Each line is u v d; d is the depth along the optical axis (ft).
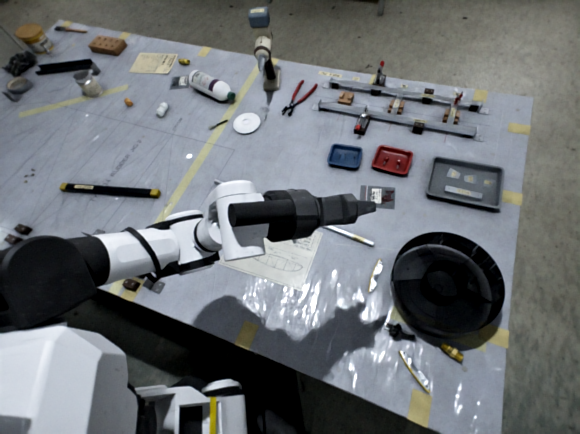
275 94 4.875
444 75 8.183
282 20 10.047
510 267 3.288
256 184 4.108
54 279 1.583
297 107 4.696
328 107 4.513
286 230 1.753
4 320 1.523
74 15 11.269
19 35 5.688
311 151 4.276
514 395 4.850
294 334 3.182
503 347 2.955
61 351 1.417
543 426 4.660
